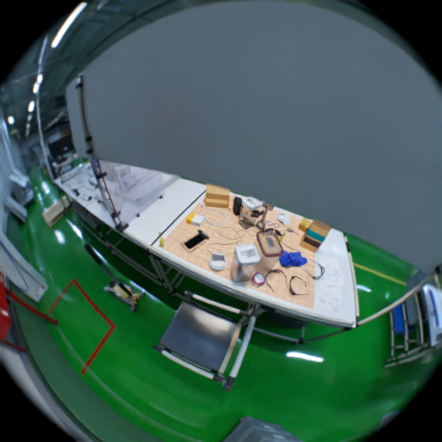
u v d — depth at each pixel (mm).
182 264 882
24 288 767
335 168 281
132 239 1009
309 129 259
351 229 345
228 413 677
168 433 398
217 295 1691
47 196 2866
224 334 917
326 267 950
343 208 326
